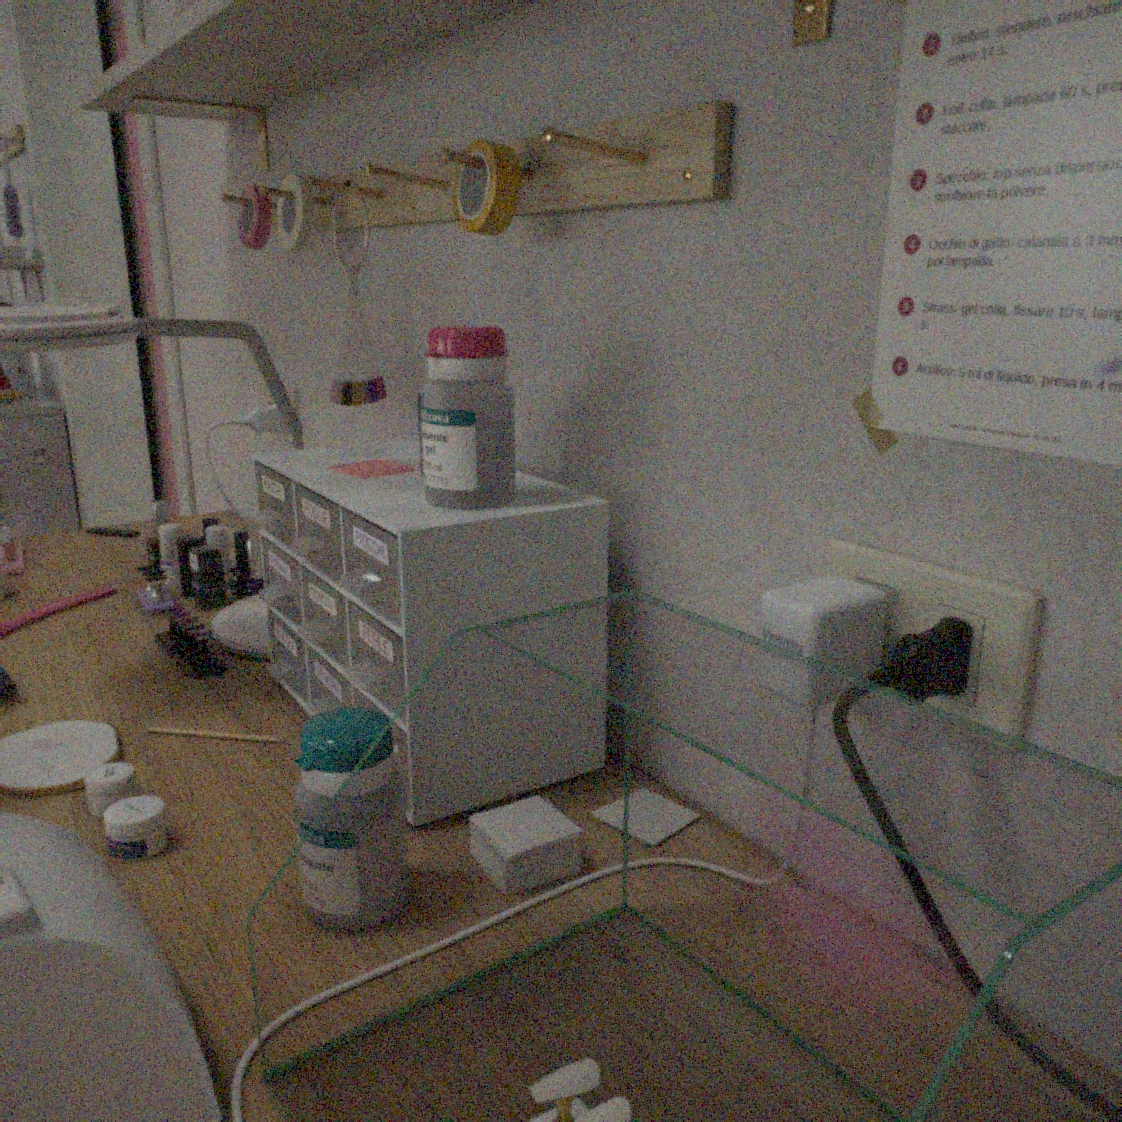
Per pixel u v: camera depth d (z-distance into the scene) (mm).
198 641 885
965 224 447
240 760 734
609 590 724
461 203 692
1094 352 409
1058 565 437
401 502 654
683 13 572
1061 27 400
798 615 470
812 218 518
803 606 469
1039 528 442
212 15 731
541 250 727
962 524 473
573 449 734
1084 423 416
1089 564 425
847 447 523
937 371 470
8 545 1197
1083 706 438
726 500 606
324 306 1088
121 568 1203
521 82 715
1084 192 402
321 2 689
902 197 471
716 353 593
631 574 698
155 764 728
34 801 678
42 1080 386
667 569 664
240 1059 457
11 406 2683
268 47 830
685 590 652
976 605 464
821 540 548
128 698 840
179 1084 413
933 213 459
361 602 658
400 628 610
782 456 562
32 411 2669
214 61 887
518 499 663
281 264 1178
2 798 681
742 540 600
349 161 976
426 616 606
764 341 560
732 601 616
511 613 639
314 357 1137
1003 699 460
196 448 1642
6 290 3332
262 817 658
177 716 806
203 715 808
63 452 2734
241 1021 480
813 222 518
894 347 488
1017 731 459
